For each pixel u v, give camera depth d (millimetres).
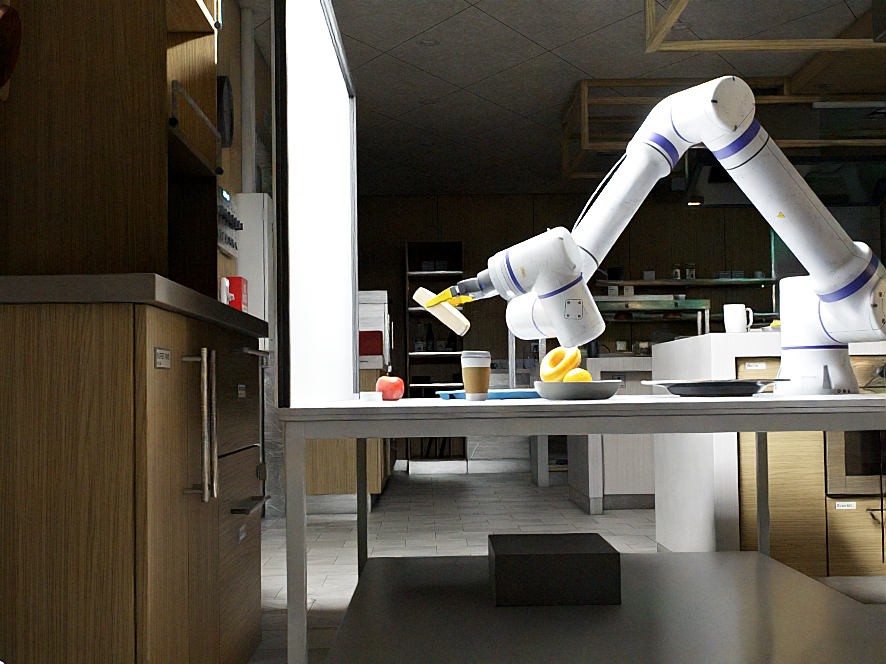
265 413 7676
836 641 2589
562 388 2718
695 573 3557
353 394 4003
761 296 12103
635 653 2502
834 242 2855
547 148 9856
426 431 2154
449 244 11678
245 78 6127
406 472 11677
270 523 7290
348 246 3925
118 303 1871
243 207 5900
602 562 3068
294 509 2147
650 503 7845
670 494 5032
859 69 7072
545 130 9166
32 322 1868
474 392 2752
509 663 2428
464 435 2154
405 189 11763
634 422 2157
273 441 7669
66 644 1849
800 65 7408
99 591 1853
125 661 1850
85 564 1855
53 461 1860
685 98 2794
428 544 6212
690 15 6375
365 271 12050
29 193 2536
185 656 2143
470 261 12071
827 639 2611
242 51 6132
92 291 1851
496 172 10913
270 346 5944
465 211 12090
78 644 1850
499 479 10594
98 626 1851
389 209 12078
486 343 12041
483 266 12071
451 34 6651
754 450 4301
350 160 4054
